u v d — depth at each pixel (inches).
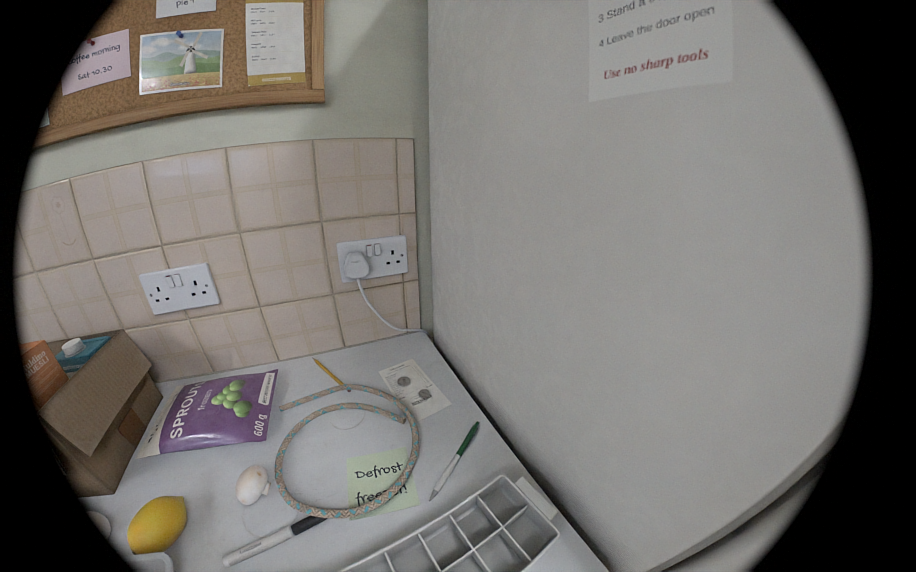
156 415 12.18
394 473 11.51
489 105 10.83
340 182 17.37
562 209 8.42
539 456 11.36
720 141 3.71
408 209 20.32
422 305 24.36
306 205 16.90
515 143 9.88
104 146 9.30
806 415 2.50
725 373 4.19
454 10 11.33
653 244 5.70
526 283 10.92
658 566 5.32
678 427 5.22
